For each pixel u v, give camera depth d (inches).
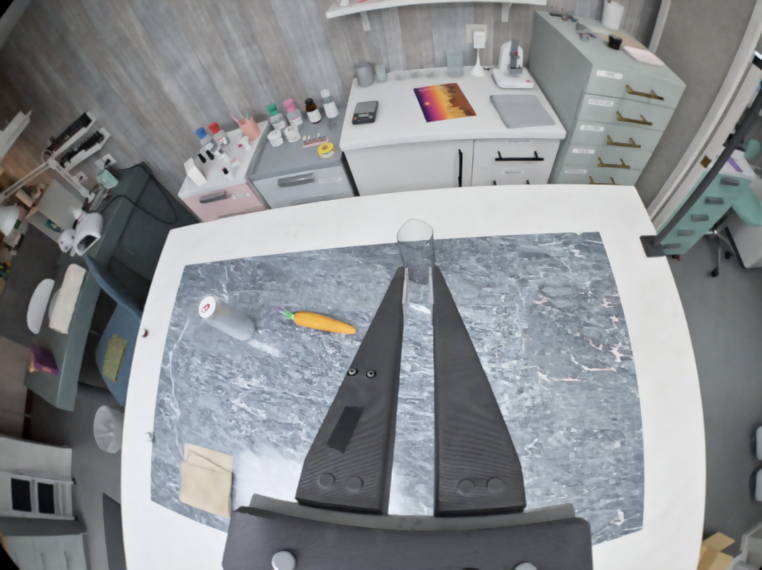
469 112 34.66
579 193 26.76
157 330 27.85
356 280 26.31
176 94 41.72
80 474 53.26
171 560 16.52
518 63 35.02
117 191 52.07
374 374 3.92
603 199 26.04
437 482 2.67
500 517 2.38
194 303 28.29
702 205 37.47
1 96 22.58
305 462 2.90
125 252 52.53
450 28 35.04
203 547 17.34
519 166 38.43
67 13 18.25
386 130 35.15
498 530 2.01
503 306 23.23
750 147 31.35
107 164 51.50
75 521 44.82
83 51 26.46
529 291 23.37
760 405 34.00
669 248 50.05
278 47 37.34
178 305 28.59
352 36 36.72
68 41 23.01
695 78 20.67
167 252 32.69
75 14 19.37
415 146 36.45
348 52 39.26
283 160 42.34
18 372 63.35
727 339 44.14
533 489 16.92
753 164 40.53
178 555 16.84
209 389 23.94
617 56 22.37
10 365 59.65
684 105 24.72
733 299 47.29
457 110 35.13
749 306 44.94
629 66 21.29
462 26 34.52
